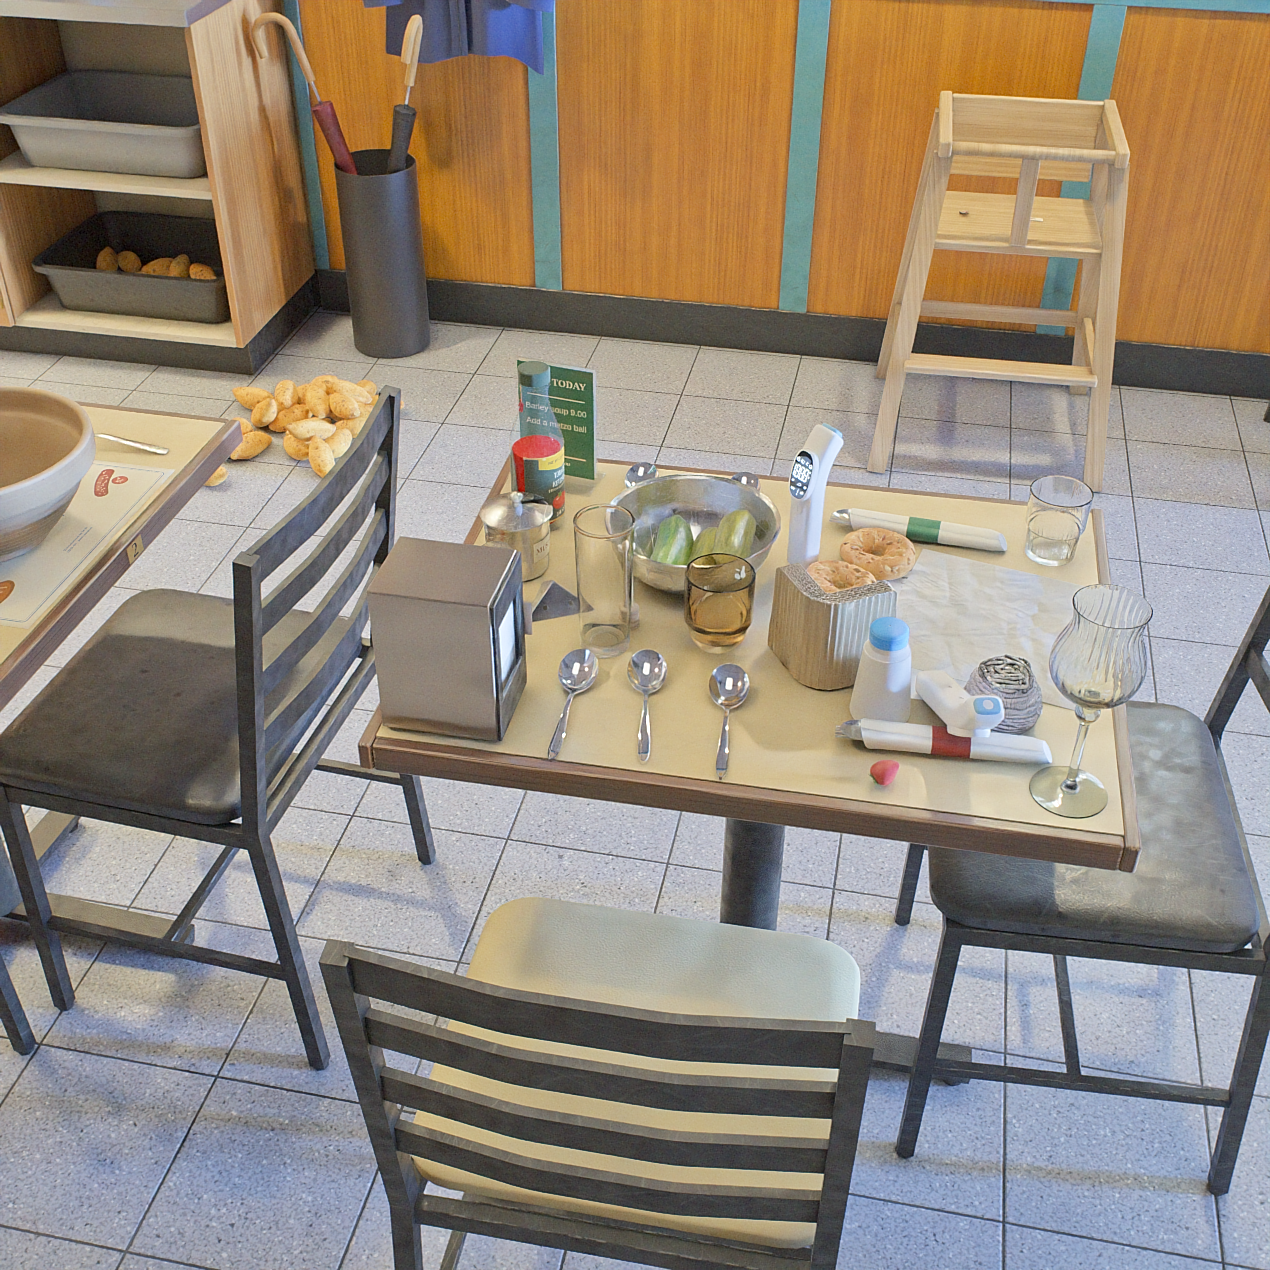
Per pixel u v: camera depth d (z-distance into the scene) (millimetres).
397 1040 1205
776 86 3514
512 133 3711
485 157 3762
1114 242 3089
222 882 2365
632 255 3834
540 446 1766
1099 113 3246
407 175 3626
